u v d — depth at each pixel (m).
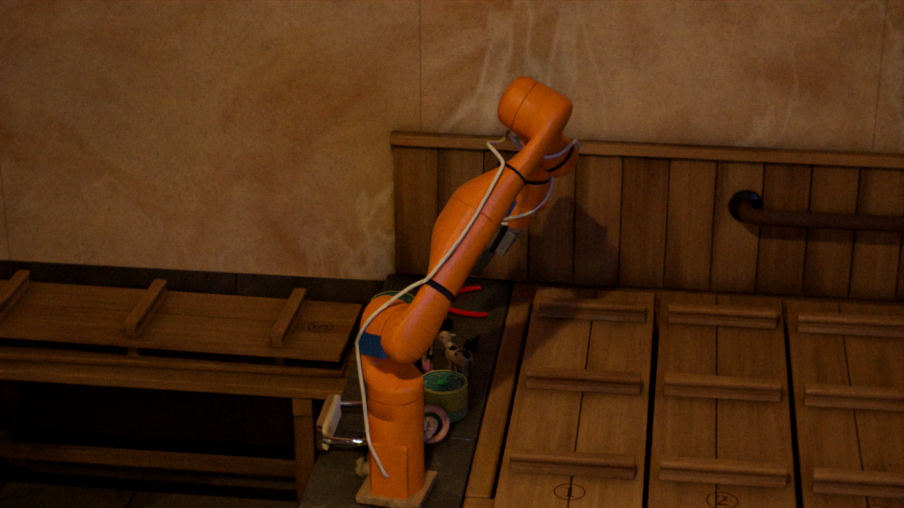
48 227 3.970
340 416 3.339
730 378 3.367
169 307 3.844
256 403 4.076
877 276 3.750
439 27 3.675
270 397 4.065
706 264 3.789
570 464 3.115
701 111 3.673
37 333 3.735
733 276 3.792
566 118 3.010
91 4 3.754
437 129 3.762
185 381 3.678
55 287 3.935
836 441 3.225
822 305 3.723
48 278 4.020
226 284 3.968
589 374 3.382
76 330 3.747
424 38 3.689
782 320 3.662
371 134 3.786
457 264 2.954
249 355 3.672
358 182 3.832
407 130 3.772
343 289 3.936
